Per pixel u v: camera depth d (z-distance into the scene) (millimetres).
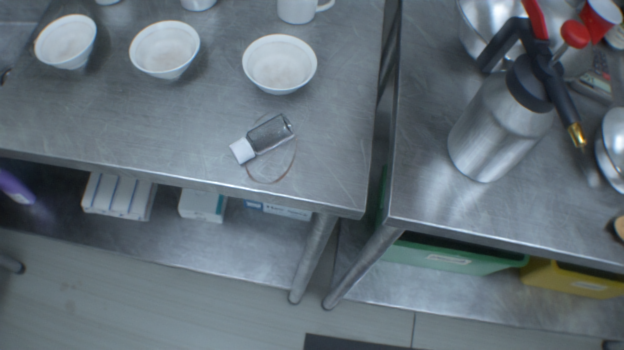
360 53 672
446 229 583
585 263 594
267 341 1396
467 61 681
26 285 1414
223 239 1293
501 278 1286
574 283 1152
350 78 653
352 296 1253
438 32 699
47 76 639
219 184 587
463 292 1267
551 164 623
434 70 669
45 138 601
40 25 678
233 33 675
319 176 596
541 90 428
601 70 685
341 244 1302
